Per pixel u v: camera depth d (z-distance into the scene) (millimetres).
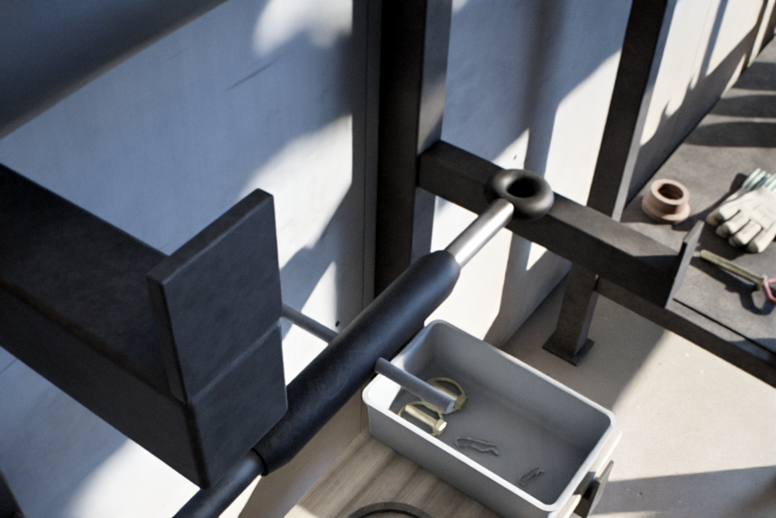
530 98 1144
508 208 790
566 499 1017
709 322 1389
